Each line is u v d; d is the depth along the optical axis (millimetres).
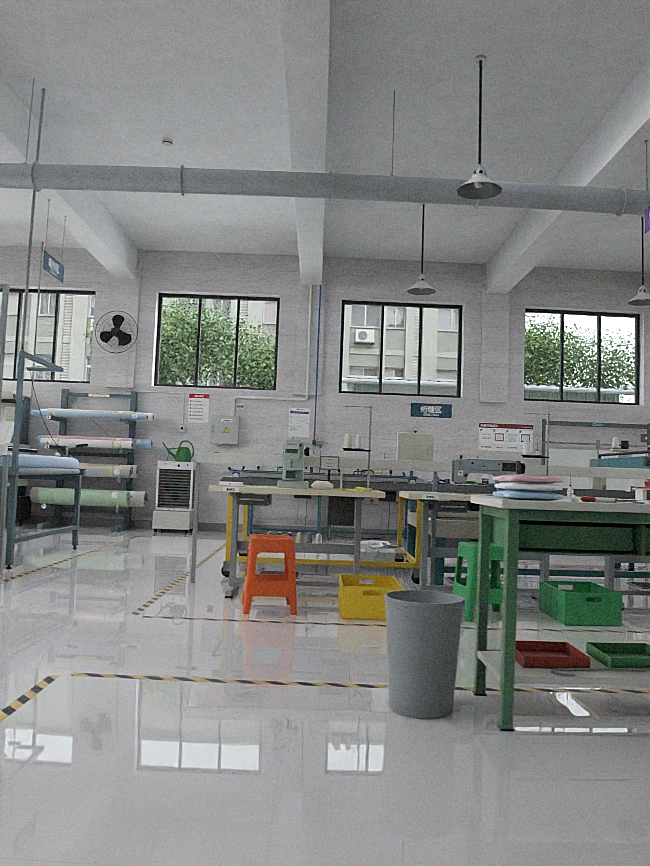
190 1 4697
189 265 10272
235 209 8559
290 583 4322
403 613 2530
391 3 4652
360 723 2438
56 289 10350
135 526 10030
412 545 7229
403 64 5368
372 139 6626
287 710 2547
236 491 4785
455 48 5128
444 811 1795
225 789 1878
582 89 5586
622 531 2537
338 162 7154
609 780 2007
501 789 1936
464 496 4808
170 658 3187
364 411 10186
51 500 9456
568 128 6234
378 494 4800
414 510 7091
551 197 5623
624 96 5563
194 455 10108
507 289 10025
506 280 9576
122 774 1940
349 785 1935
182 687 2765
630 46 4976
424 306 10440
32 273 10228
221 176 5579
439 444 10176
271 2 4687
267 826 1685
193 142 6812
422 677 2500
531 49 5090
